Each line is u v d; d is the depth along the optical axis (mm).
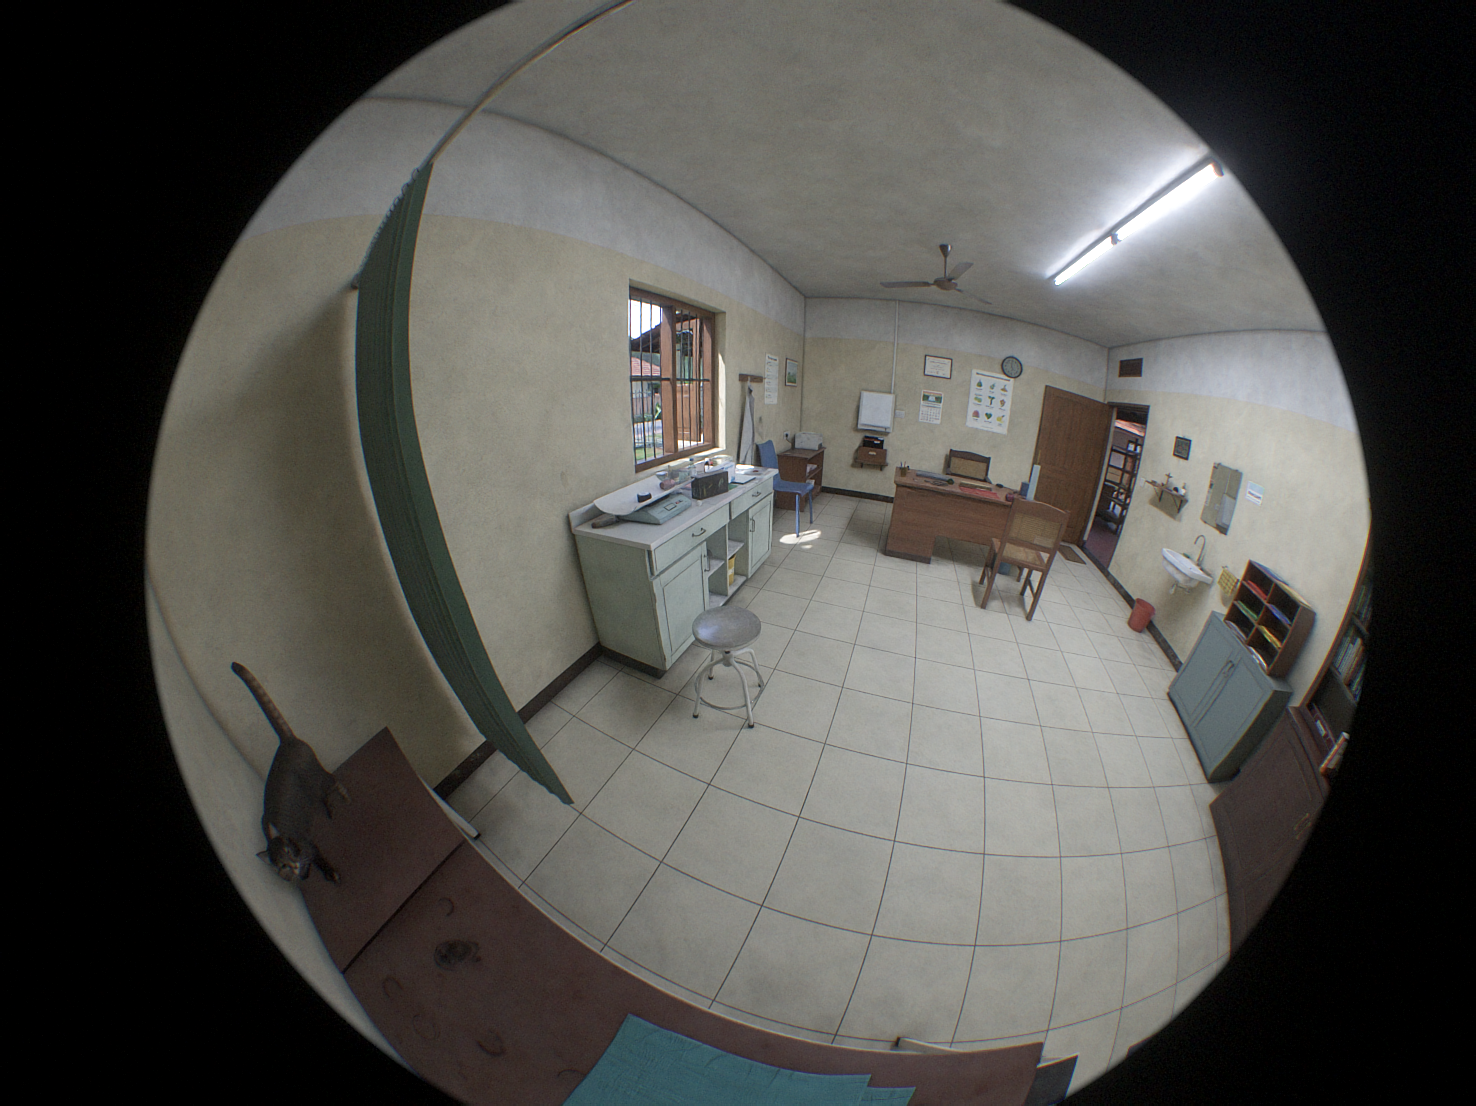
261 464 288
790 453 4294
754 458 3697
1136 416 3939
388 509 588
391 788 489
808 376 4661
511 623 1393
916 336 3867
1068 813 990
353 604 686
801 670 1995
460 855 442
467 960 226
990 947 592
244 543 262
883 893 890
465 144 362
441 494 980
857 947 714
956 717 1628
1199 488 1464
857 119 718
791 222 1952
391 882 283
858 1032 415
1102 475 3434
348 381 516
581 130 676
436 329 748
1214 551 1281
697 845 1086
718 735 1579
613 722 1596
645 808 1208
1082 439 3352
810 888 936
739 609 1650
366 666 731
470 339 893
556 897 794
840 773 1392
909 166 1018
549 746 1409
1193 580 1401
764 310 3124
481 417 1060
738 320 2714
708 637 1461
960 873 902
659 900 869
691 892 912
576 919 738
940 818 1140
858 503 4904
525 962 279
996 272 2097
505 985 216
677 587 1798
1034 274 1839
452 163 387
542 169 731
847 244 2272
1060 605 2560
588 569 1731
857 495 5152
